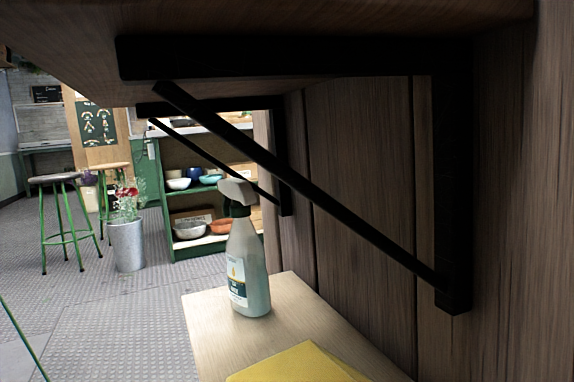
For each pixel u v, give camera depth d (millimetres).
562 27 228
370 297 502
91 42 205
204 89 486
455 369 362
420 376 417
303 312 600
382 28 231
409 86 373
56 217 4277
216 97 619
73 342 1546
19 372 1374
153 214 3995
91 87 375
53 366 1388
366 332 526
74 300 1973
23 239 3379
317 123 580
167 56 204
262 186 886
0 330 1707
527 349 283
